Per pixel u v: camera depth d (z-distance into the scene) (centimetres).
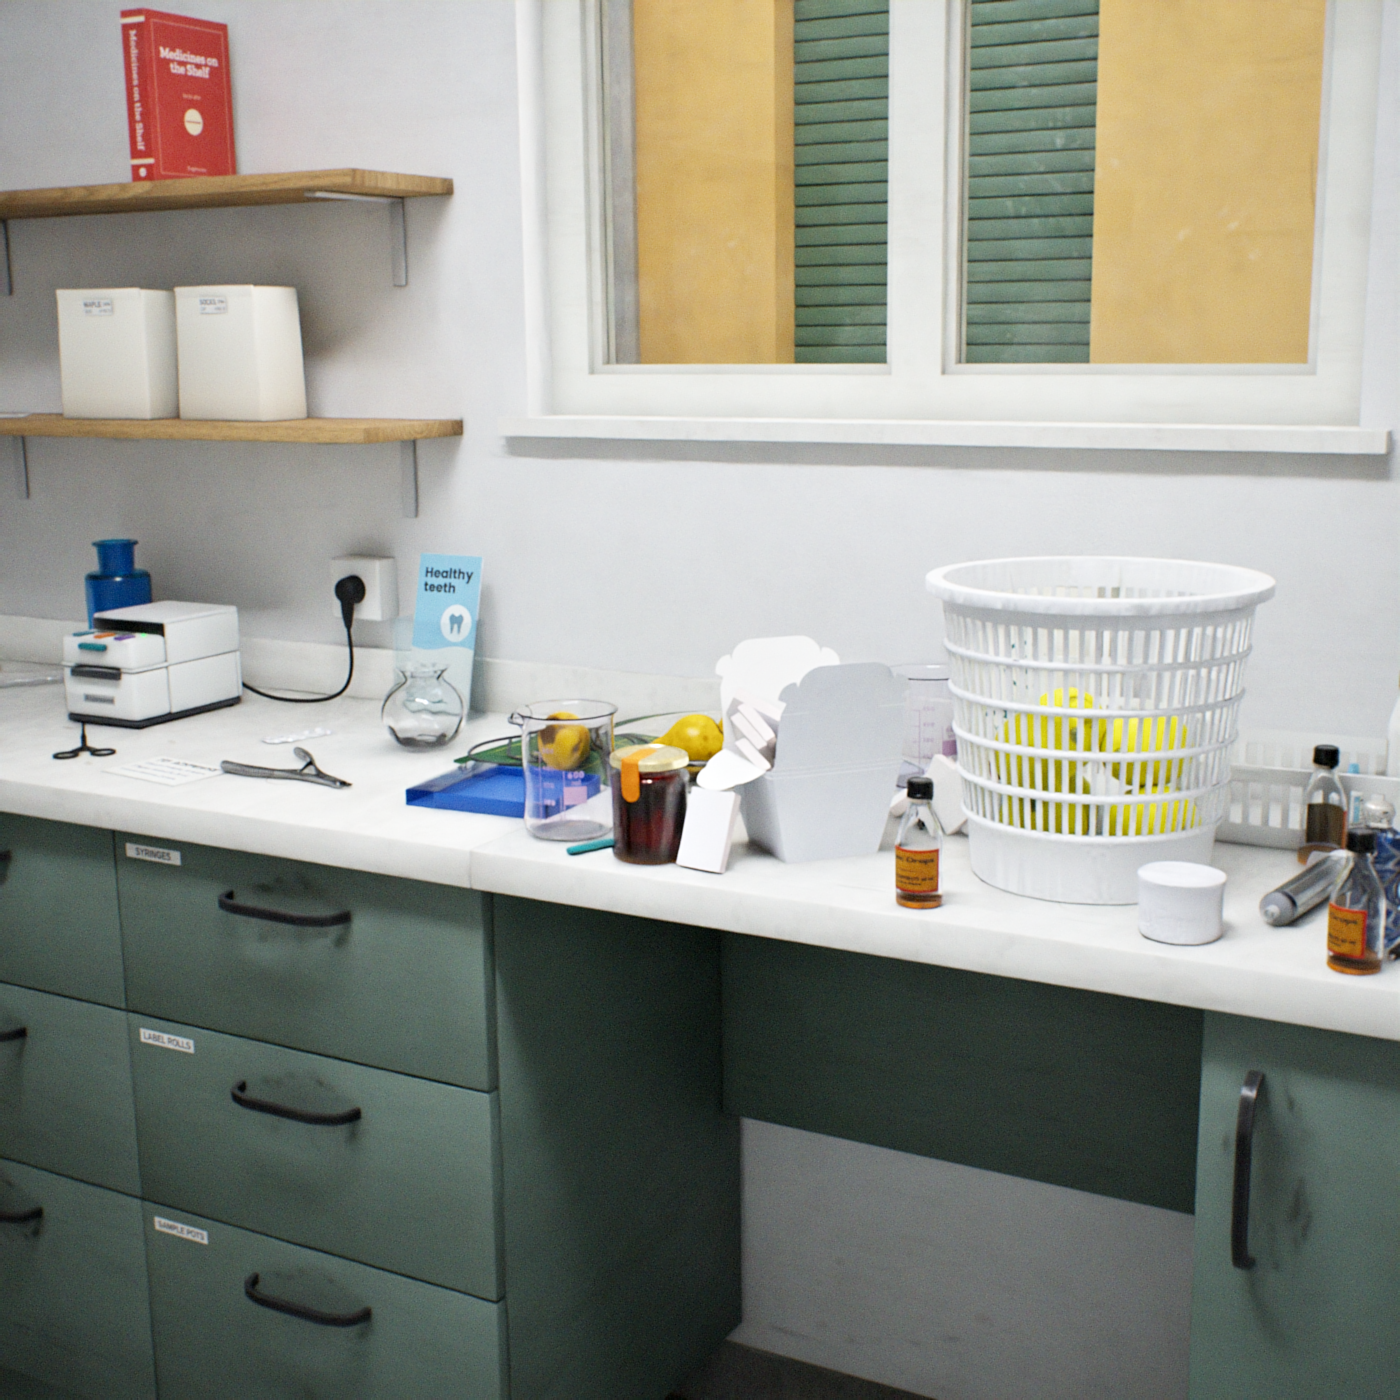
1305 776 172.2
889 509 211.2
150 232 257.8
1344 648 189.5
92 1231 218.8
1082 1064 205.4
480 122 228.5
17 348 274.6
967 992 210.7
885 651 214.7
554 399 237.0
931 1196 224.8
